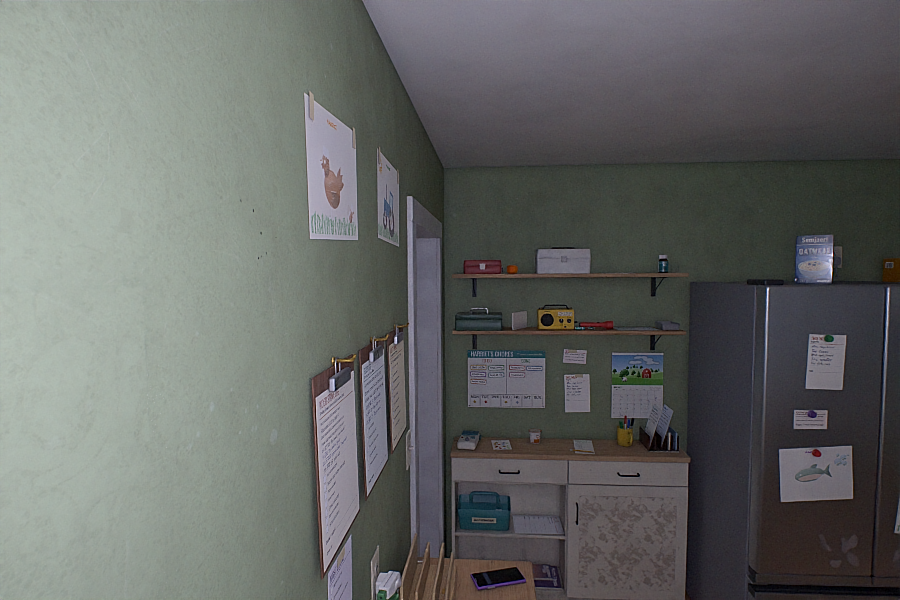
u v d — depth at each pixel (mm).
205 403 496
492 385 2920
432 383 2553
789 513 2026
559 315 2748
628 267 2825
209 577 500
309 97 776
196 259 482
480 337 2917
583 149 2461
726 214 2765
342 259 950
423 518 2596
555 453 2667
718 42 1302
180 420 456
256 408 604
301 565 742
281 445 675
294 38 720
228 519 538
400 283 1540
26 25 303
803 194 2725
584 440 2863
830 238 2198
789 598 2044
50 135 321
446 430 2963
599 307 2850
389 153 1381
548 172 2834
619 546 2651
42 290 315
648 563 2643
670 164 2776
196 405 481
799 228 2736
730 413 2291
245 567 574
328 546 820
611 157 2638
